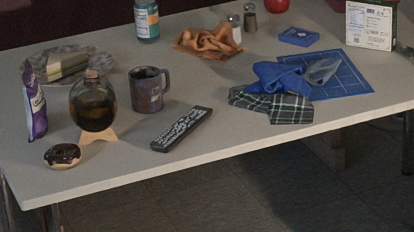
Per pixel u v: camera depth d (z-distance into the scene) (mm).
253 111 2618
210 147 2478
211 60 2882
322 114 2584
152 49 2968
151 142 2474
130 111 2657
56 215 2436
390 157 3814
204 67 2849
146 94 2609
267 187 3690
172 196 3677
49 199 2346
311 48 2912
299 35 2944
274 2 3106
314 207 3565
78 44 3027
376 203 3564
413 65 2784
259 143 2499
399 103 2610
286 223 3493
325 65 2789
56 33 3540
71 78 2826
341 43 2928
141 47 2984
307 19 3083
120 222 3557
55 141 2547
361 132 3982
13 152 2513
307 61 2837
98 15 3574
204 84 2762
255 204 3602
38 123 2548
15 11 3475
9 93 2784
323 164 3800
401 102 2613
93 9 3564
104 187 2387
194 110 2598
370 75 2749
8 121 2650
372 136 3951
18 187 2376
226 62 2867
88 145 2521
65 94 2760
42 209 2419
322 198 3610
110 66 2838
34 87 2521
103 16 3581
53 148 2458
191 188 3714
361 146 3893
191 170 3819
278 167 3801
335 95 2660
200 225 3513
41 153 2501
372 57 2840
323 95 2664
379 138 3936
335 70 2767
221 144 2487
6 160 2483
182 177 3781
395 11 2822
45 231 2450
